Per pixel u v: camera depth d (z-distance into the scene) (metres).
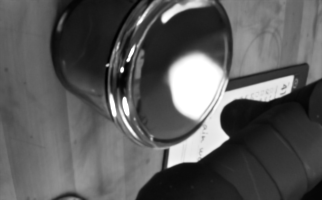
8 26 0.201
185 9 0.191
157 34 0.182
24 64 0.214
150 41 0.181
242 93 0.378
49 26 0.219
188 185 0.067
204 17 0.203
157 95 0.194
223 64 0.227
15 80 0.213
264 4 0.370
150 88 0.190
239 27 0.351
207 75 0.219
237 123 0.132
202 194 0.066
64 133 0.248
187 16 0.193
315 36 0.476
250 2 0.352
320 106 0.078
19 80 0.215
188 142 0.338
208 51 0.213
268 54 0.402
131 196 0.313
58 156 0.250
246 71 0.380
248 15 0.356
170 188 0.068
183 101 0.210
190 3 0.193
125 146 0.291
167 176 0.071
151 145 0.203
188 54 0.202
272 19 0.388
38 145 0.236
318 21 0.471
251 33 0.367
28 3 0.205
